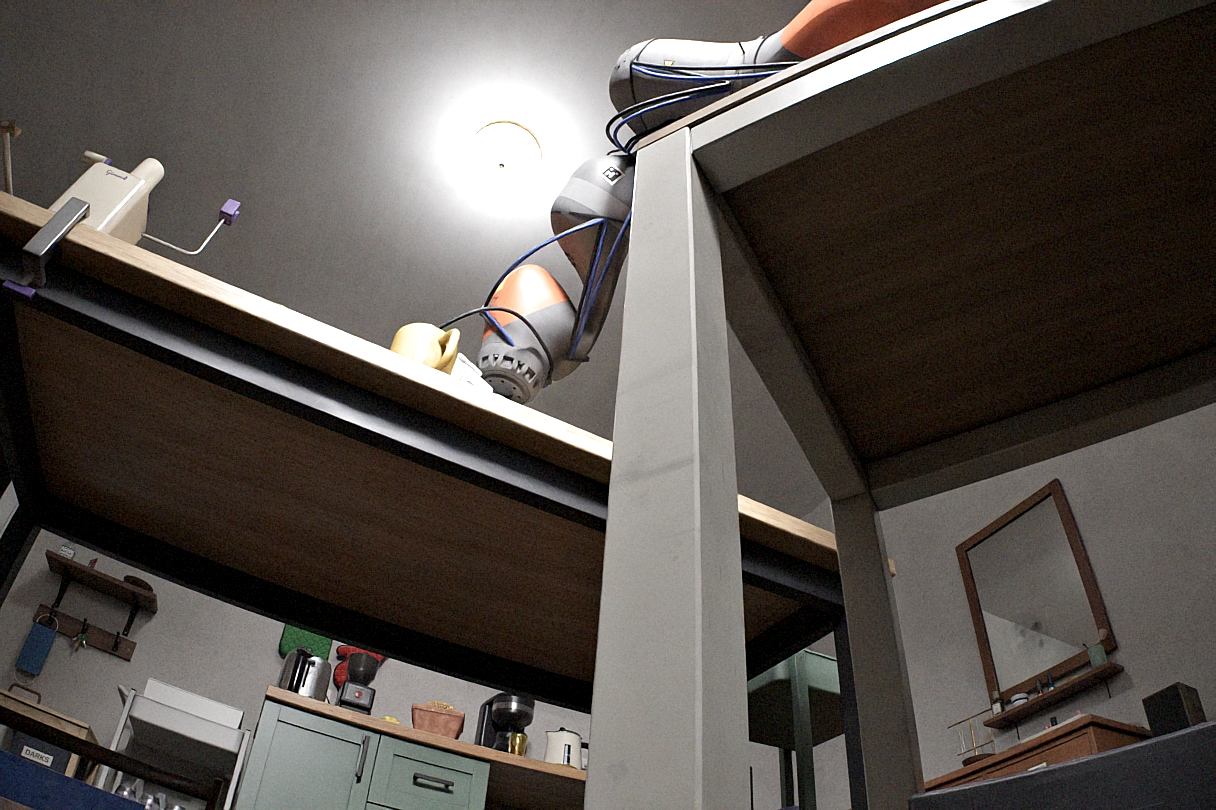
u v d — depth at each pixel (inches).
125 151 101.05
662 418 11.25
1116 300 20.25
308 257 117.64
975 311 21.16
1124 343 21.48
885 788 19.19
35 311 26.46
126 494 36.45
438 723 86.81
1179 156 16.36
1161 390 21.36
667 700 8.21
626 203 39.89
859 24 26.23
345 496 35.04
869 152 17.67
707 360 12.29
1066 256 19.32
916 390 23.80
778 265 20.53
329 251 116.67
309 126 99.44
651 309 13.23
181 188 106.93
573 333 40.81
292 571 41.07
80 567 83.70
